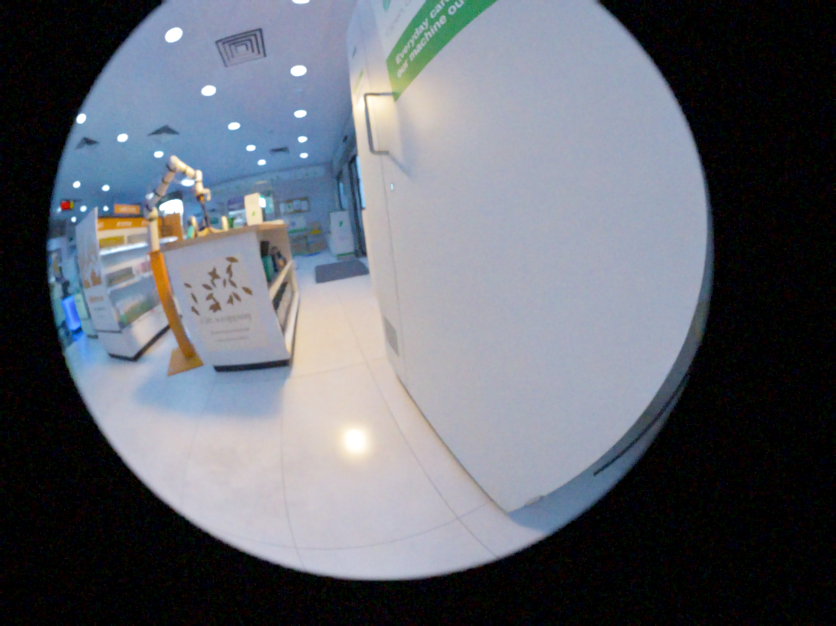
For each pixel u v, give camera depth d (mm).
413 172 429
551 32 63
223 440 449
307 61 1660
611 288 103
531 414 182
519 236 212
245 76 1534
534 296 199
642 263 69
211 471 247
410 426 635
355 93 710
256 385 885
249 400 757
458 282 349
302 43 1312
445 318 407
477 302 305
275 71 1668
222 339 916
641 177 58
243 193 5831
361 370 1044
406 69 336
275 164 5511
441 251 386
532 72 119
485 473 246
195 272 834
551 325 174
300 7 767
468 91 218
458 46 190
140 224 1317
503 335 253
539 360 187
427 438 560
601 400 84
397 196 534
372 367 1063
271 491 275
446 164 318
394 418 690
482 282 289
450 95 254
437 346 455
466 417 346
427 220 415
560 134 126
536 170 169
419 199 429
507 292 242
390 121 476
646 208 60
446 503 252
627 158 66
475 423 313
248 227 899
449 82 244
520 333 221
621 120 56
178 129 1829
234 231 876
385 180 592
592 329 121
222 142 3019
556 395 150
